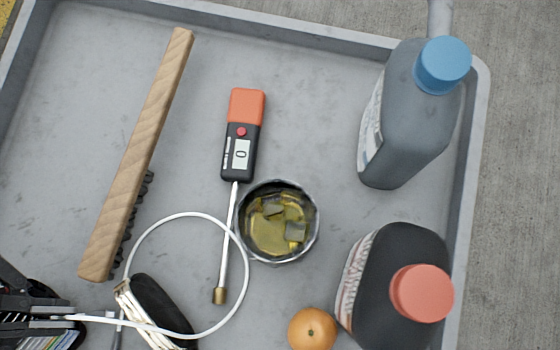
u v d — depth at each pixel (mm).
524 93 1403
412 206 524
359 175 521
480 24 1459
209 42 575
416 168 417
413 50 362
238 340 492
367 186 530
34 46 563
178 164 539
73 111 556
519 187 1335
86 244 518
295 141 543
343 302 413
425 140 360
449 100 345
